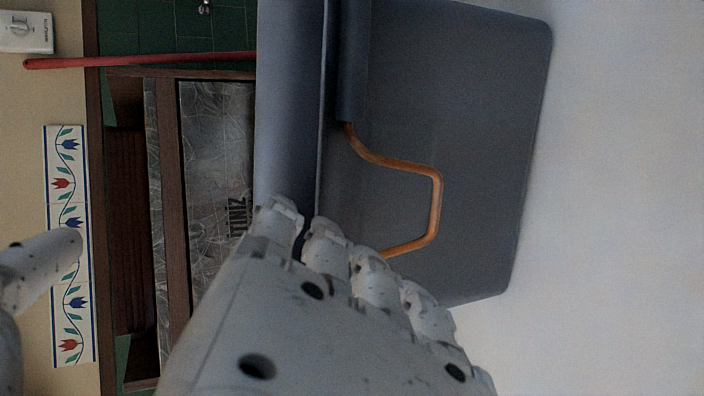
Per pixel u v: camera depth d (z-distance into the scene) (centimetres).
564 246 28.4
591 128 26.3
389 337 12.0
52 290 127.5
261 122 33.6
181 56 135.3
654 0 22.7
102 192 133.9
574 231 27.7
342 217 24.9
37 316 126.2
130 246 98.0
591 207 26.5
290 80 32.4
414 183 26.5
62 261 13.1
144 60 134.0
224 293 10.2
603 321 26.2
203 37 149.2
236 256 12.0
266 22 31.6
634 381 24.7
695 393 21.9
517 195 30.2
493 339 34.7
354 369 9.6
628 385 25.0
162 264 90.8
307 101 33.0
